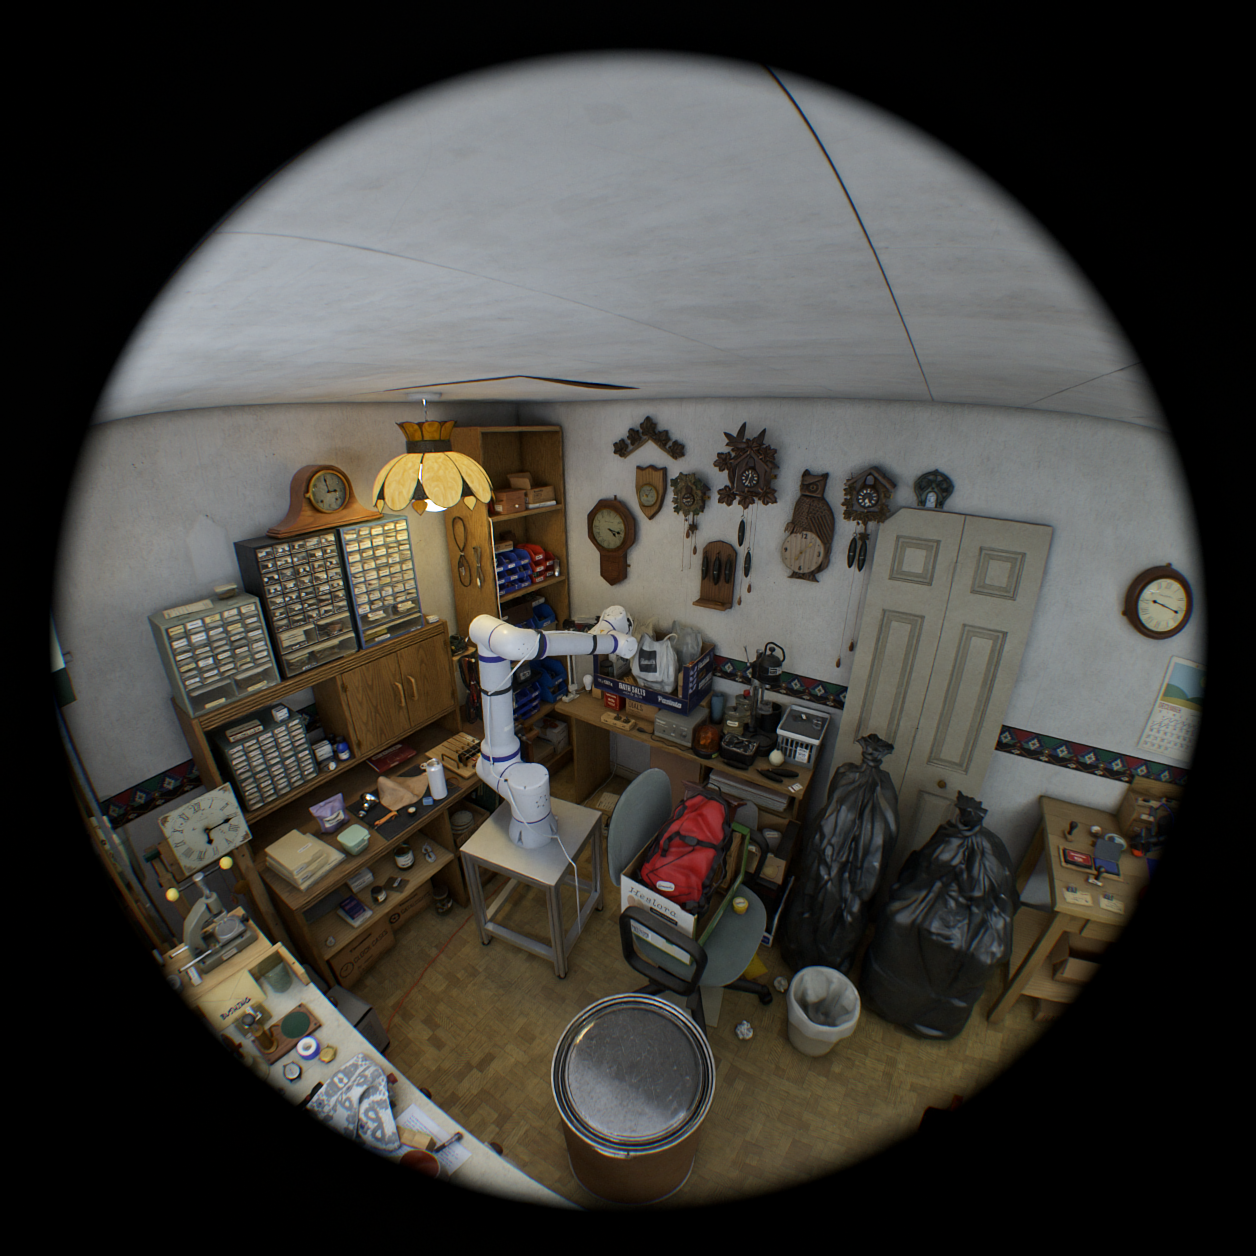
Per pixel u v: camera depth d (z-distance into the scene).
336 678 1.891
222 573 1.705
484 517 2.334
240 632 1.572
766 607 2.378
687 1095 1.102
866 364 0.916
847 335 0.646
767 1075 1.643
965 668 1.883
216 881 1.839
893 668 2.028
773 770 2.191
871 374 1.068
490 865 1.898
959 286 0.376
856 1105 1.505
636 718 2.625
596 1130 1.027
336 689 1.923
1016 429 1.635
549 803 1.970
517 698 2.837
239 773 1.679
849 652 2.234
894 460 1.893
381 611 2.031
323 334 0.598
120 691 1.462
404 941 2.147
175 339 0.482
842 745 2.193
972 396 1.387
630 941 1.637
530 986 1.982
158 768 1.605
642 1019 1.290
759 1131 1.457
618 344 0.789
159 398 1.023
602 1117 1.054
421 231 0.295
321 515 1.764
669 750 2.396
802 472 2.097
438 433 1.725
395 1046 1.707
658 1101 1.090
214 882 1.831
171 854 1.413
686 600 2.600
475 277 0.408
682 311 0.551
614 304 0.521
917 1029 1.680
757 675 2.222
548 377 1.314
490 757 1.957
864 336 0.644
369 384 1.307
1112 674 1.683
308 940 1.599
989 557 1.778
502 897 2.248
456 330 0.640
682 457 2.362
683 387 1.656
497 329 0.646
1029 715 1.897
